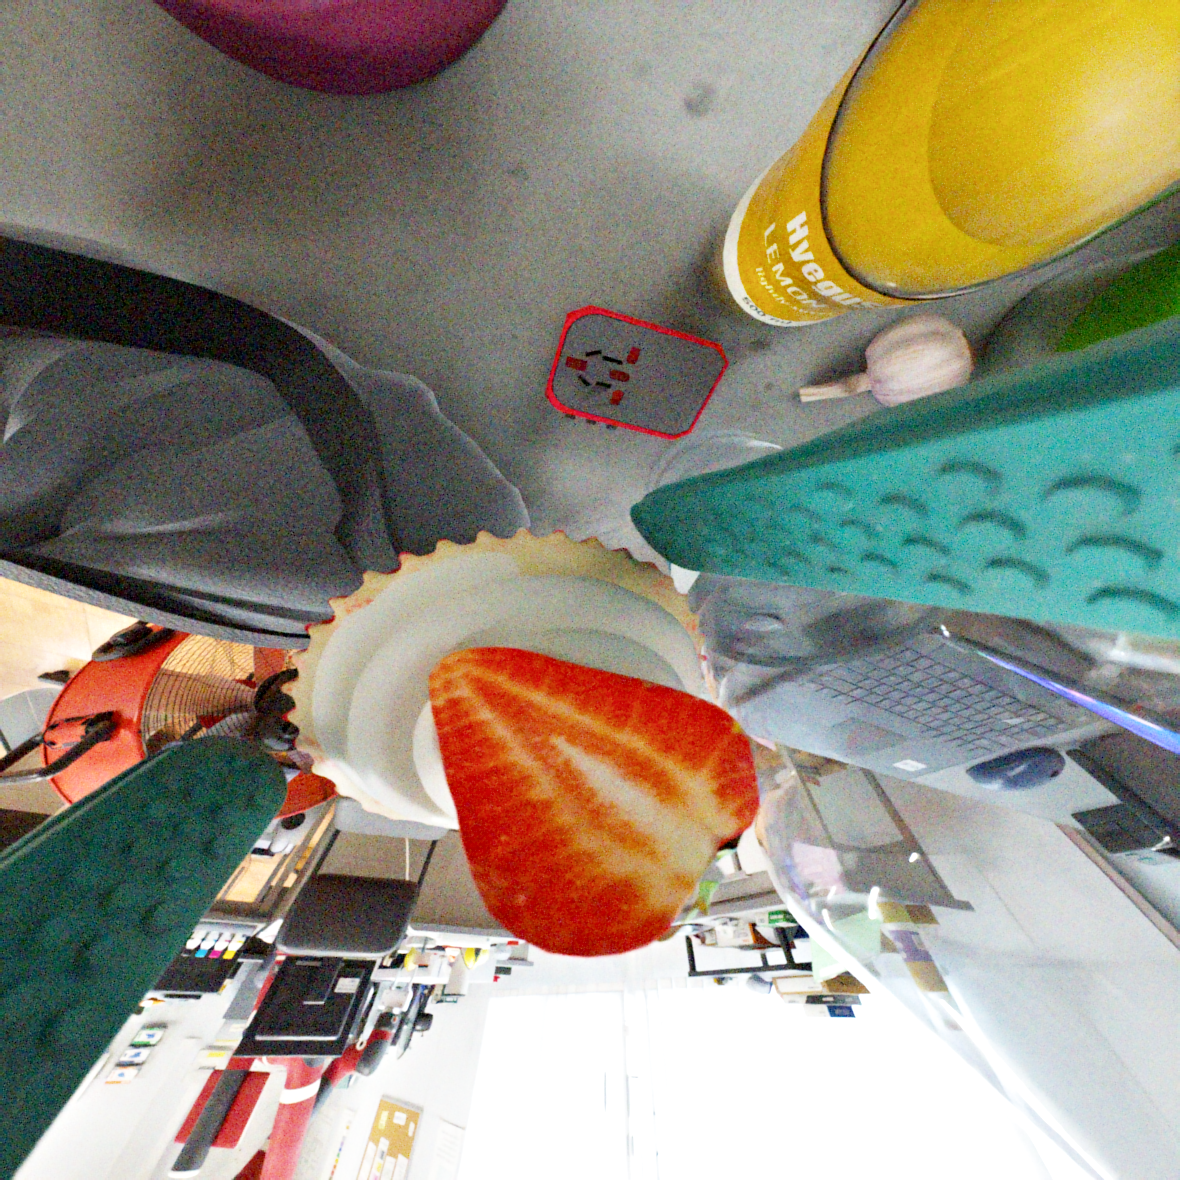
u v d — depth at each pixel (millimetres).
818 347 213
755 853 2043
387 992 1754
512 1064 2453
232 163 170
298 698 57
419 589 56
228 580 124
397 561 135
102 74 154
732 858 1884
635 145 165
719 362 175
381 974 2185
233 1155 4056
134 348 129
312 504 133
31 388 110
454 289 198
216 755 52
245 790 52
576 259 190
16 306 109
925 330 176
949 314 202
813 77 152
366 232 184
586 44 148
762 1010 1590
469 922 1808
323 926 1359
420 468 172
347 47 133
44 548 118
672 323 206
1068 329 169
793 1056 1442
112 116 161
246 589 127
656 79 153
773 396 230
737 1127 1459
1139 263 154
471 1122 2455
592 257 189
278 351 145
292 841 2493
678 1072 1706
